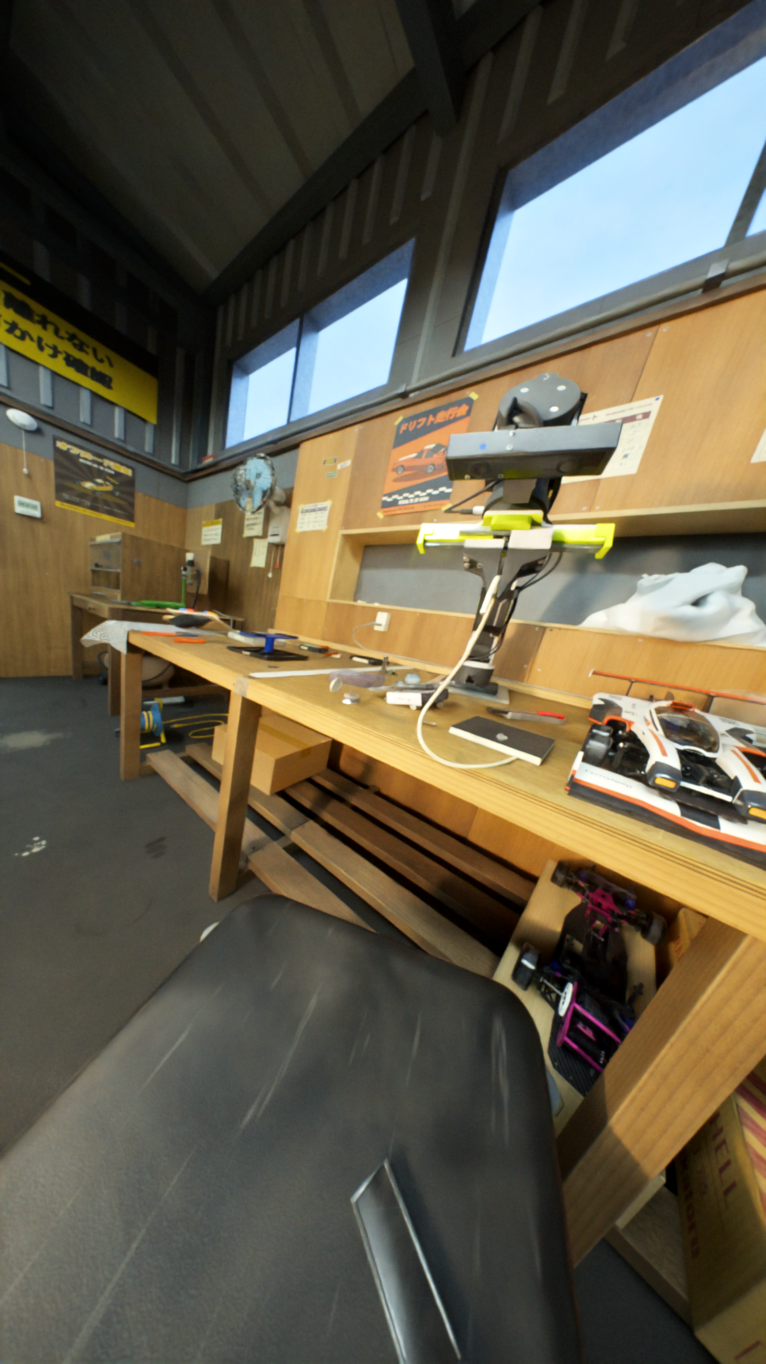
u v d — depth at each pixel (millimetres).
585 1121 288
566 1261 180
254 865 719
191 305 1777
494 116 925
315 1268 165
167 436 2080
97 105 1235
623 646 719
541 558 268
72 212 1382
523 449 215
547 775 309
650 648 691
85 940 575
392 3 903
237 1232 171
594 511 732
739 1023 206
